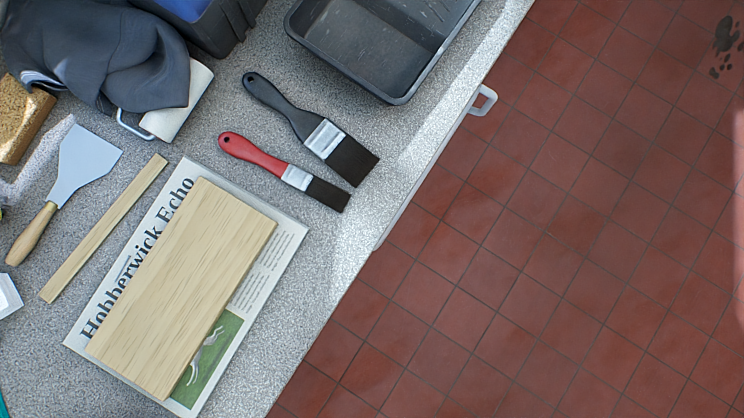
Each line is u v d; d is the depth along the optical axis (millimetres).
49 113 672
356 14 692
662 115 1623
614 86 1636
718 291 1544
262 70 683
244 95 678
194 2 538
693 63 1650
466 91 681
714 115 1625
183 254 617
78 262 639
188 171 650
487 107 1167
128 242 636
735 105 1630
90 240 643
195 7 544
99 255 646
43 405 619
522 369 1507
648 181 1592
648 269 1552
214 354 618
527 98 1628
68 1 673
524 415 1488
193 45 687
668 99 1631
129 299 609
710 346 1521
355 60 683
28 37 672
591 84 1637
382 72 681
